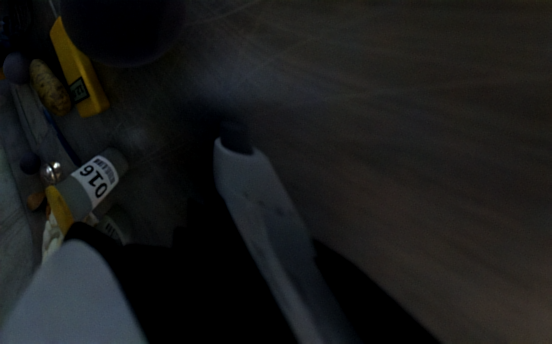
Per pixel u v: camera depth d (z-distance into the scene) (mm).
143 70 94
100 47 53
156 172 91
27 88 307
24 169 295
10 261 253
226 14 54
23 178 345
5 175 337
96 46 53
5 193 309
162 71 84
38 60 191
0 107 456
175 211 80
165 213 86
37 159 321
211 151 63
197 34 66
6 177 335
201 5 62
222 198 52
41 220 296
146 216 100
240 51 52
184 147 75
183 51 73
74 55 126
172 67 79
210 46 62
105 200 144
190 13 67
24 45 299
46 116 229
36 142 323
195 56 68
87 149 158
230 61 55
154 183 92
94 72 127
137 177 105
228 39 55
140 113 99
